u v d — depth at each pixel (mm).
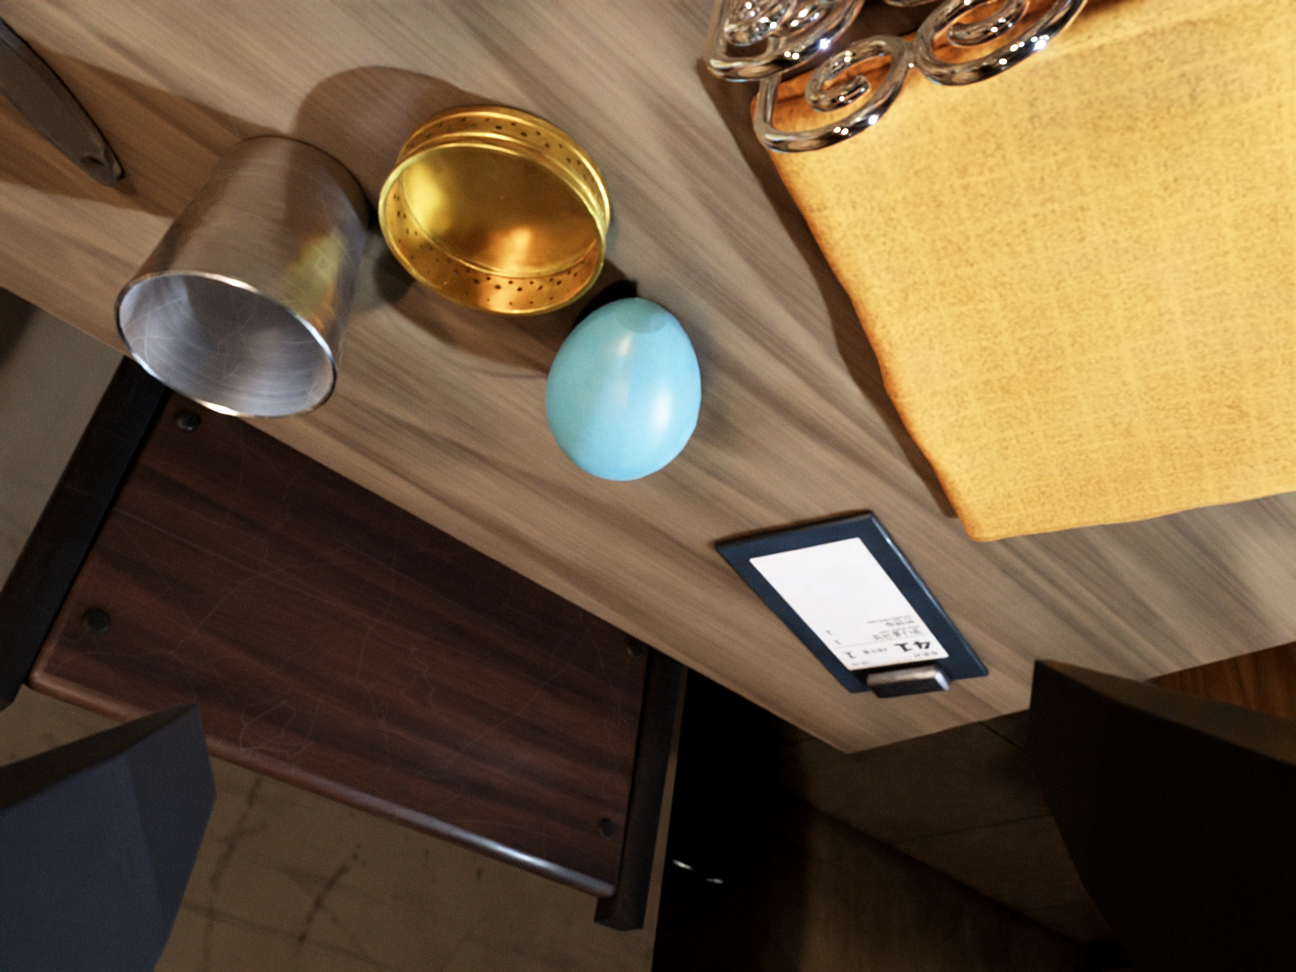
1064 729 101
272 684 570
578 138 392
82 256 470
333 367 385
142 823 91
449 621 652
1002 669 658
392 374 508
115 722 845
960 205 378
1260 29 318
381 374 509
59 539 526
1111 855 94
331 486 633
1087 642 622
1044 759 107
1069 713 100
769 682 706
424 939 958
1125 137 350
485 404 517
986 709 701
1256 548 535
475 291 437
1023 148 357
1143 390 442
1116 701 91
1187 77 332
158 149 419
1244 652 611
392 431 542
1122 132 348
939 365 440
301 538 610
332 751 578
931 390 450
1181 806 84
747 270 432
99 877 85
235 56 382
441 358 495
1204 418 449
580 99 380
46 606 513
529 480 561
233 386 417
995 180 367
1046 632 619
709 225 417
